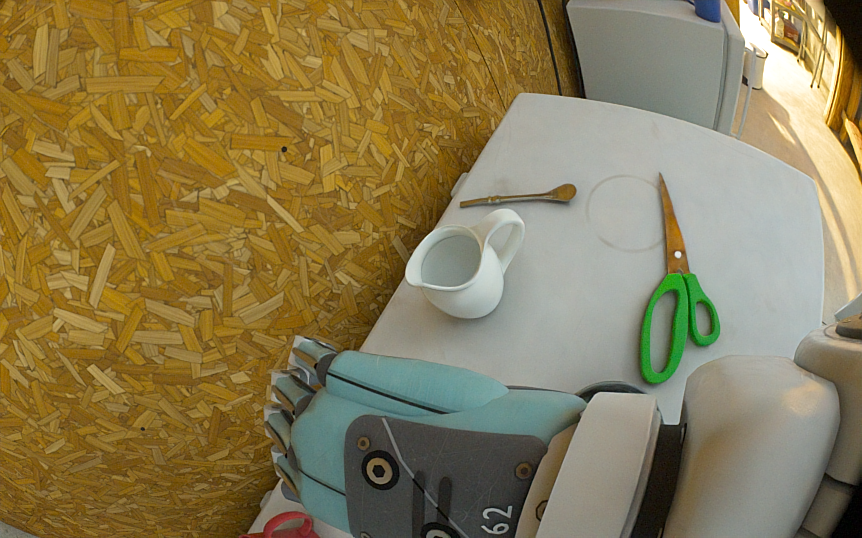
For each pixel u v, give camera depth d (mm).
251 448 415
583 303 279
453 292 259
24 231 118
